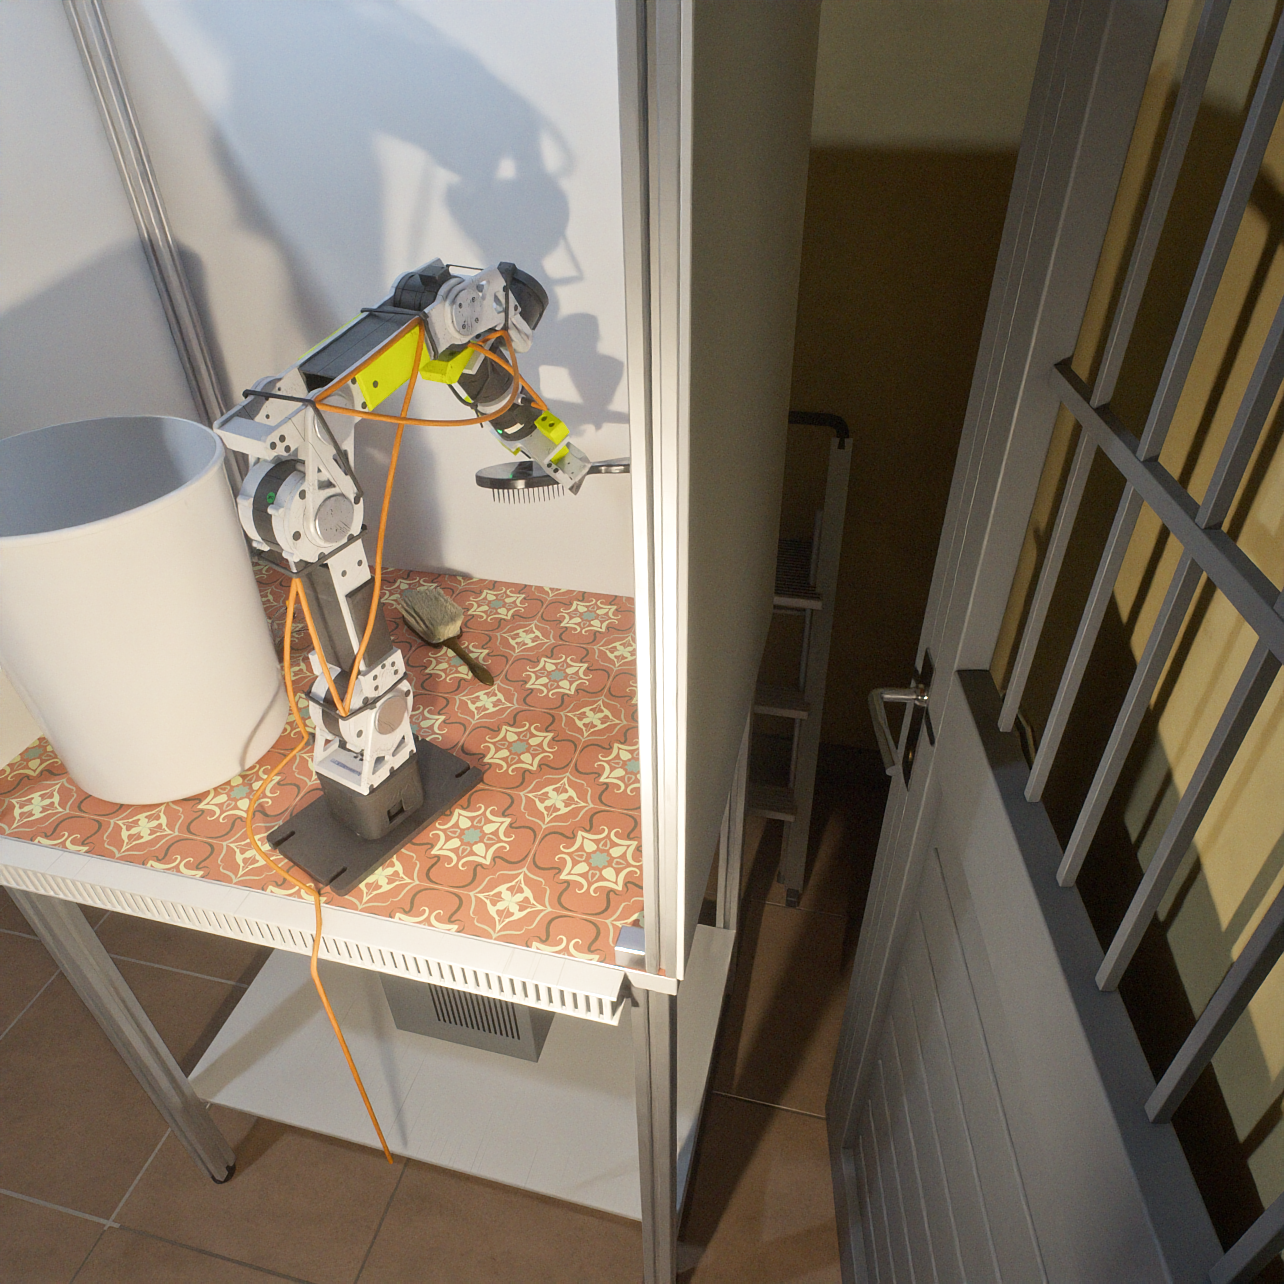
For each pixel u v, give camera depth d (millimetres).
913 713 1007
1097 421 604
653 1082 985
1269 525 628
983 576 799
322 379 792
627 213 445
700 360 509
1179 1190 488
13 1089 1697
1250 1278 434
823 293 1646
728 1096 1658
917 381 1698
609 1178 1330
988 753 767
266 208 1131
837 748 2261
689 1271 1432
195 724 971
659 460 527
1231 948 604
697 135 427
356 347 780
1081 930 622
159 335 1219
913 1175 1033
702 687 692
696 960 1624
